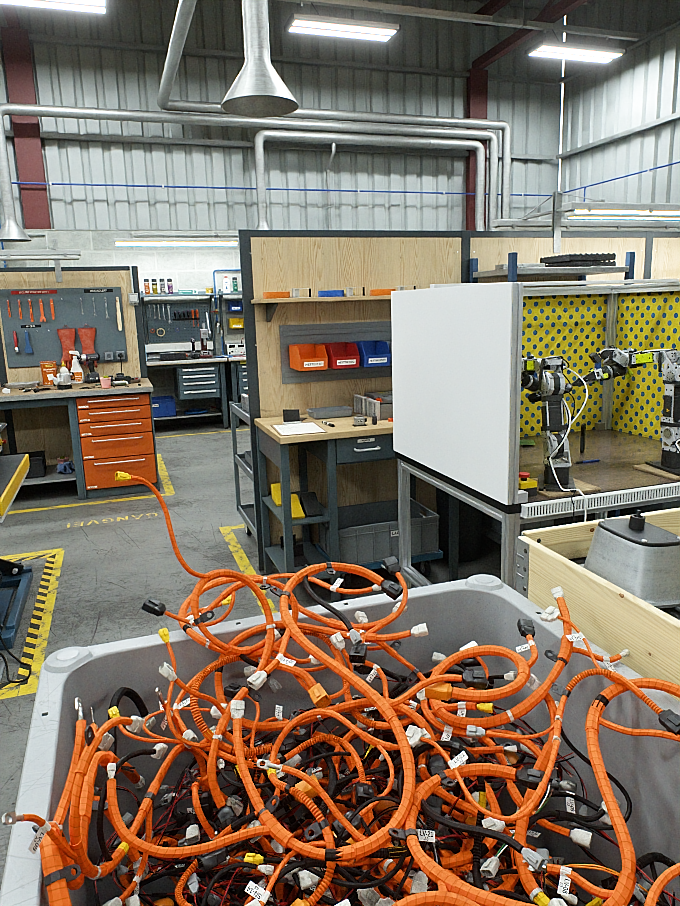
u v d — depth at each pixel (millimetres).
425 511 3758
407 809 939
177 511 5092
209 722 1392
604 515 3650
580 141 9705
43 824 766
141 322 6056
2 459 3705
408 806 943
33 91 7763
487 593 1519
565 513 2401
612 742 1181
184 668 1354
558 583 1461
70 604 3521
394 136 8884
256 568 3926
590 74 9344
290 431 3247
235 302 8926
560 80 9805
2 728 2480
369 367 3850
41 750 1012
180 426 8831
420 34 9213
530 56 9765
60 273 5764
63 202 8175
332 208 9247
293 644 1424
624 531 1458
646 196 8603
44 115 7559
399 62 9208
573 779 1298
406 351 2974
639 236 4284
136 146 8318
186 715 1373
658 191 8411
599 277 4245
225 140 8549
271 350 3656
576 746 1280
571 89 9777
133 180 8398
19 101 7737
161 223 8577
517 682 1119
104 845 891
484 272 3781
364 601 1485
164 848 865
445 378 2644
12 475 3325
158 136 8377
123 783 1352
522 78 9685
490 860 983
